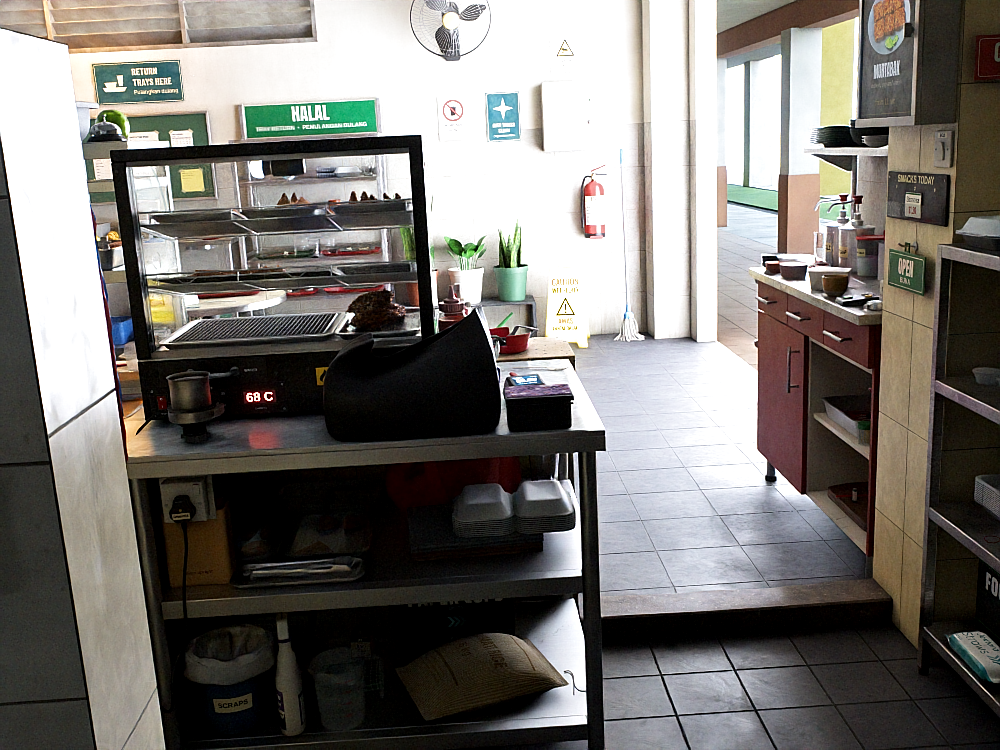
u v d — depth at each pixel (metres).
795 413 3.700
